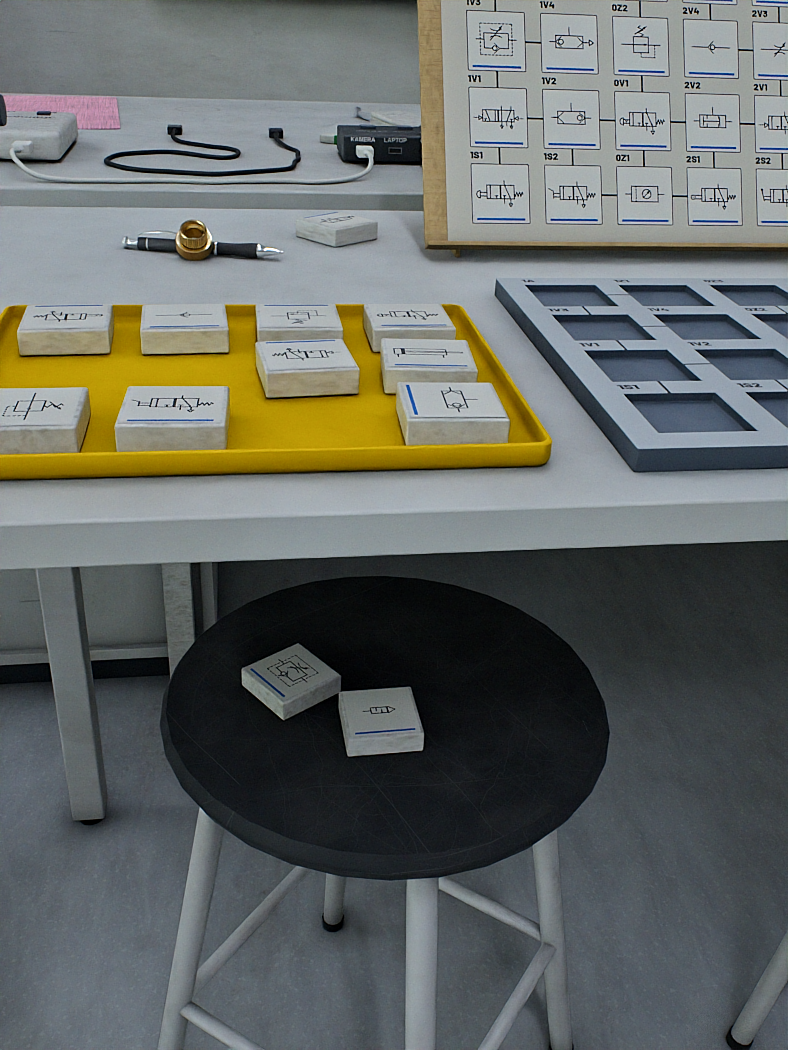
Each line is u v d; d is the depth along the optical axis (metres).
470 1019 1.090
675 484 0.515
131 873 1.243
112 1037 1.055
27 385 0.587
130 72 3.060
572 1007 1.108
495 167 0.891
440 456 0.513
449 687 0.784
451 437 0.530
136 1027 1.066
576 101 0.901
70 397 0.529
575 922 1.207
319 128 1.535
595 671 1.640
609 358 0.654
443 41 0.883
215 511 0.470
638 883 1.262
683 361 0.637
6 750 1.423
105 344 0.631
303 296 0.773
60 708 1.210
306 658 0.781
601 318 0.720
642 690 1.602
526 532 0.494
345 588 0.899
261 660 0.777
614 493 0.503
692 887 1.260
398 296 0.784
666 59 0.912
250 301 0.757
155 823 1.316
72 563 0.467
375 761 0.708
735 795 1.405
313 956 1.151
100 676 1.568
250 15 3.032
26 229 0.919
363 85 3.170
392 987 1.120
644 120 0.910
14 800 1.341
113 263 0.832
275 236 0.934
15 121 1.236
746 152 0.924
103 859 1.260
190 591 1.471
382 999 1.107
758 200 0.927
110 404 0.568
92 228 0.932
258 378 0.612
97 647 1.528
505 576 1.884
